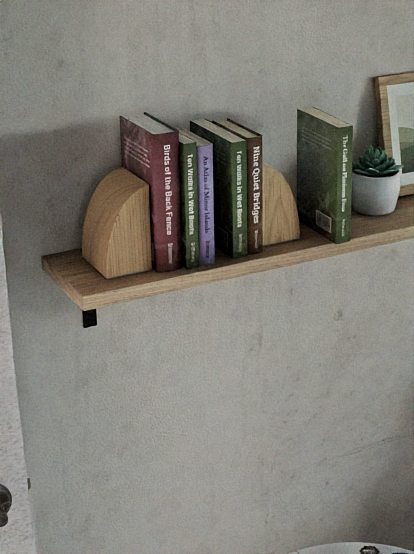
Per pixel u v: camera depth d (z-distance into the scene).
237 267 1.684
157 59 1.701
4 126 1.629
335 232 1.738
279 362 2.000
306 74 1.826
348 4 1.817
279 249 1.729
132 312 1.832
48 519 1.894
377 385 2.125
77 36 1.632
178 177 1.617
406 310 2.094
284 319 1.973
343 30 1.829
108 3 1.635
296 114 1.844
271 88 1.806
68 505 1.903
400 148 1.921
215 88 1.762
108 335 1.826
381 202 1.835
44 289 1.747
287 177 1.877
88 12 1.626
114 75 1.679
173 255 1.654
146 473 1.953
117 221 1.612
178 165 1.610
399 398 2.163
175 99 1.737
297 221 1.751
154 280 1.632
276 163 1.858
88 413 1.859
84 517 1.926
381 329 2.082
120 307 1.818
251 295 1.925
